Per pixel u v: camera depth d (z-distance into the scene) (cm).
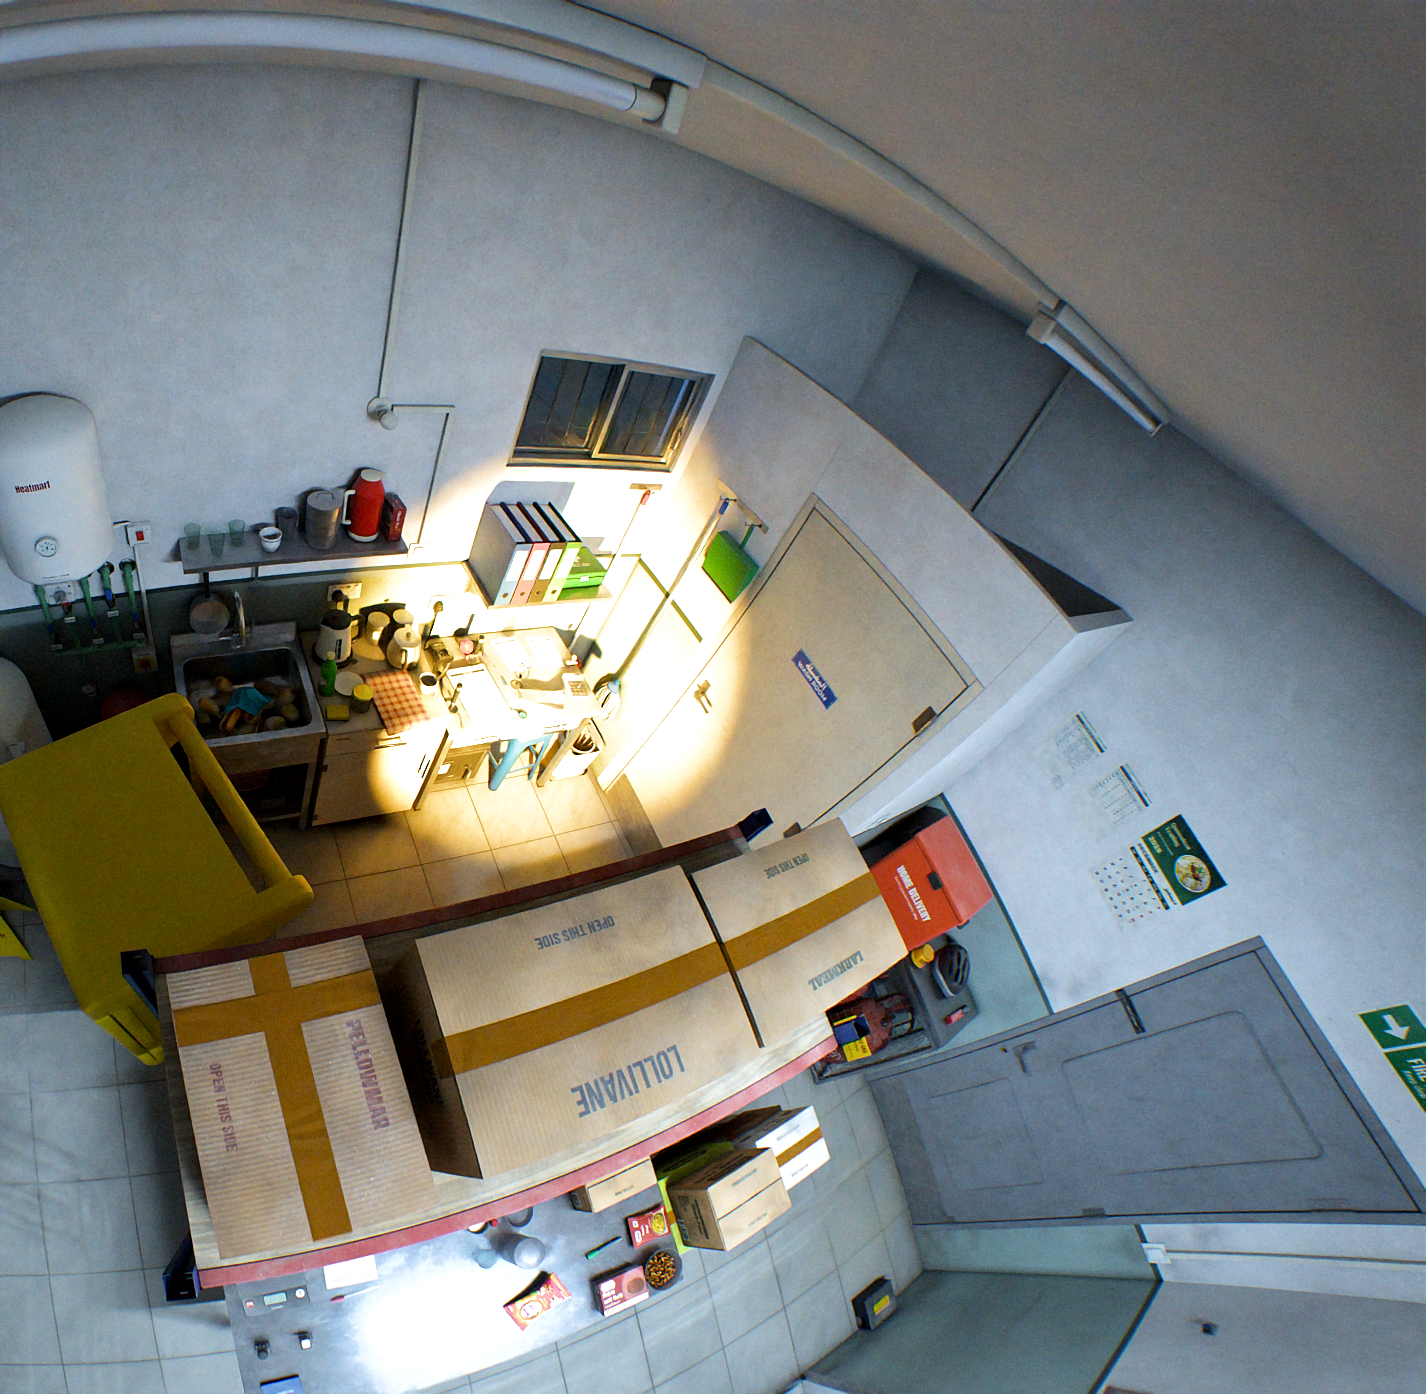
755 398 183.0
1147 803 93.4
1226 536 59.9
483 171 132.3
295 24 27.9
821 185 74.3
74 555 179.0
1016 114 10.7
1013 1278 102.2
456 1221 76.9
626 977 72.2
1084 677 117.7
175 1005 76.2
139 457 195.3
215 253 145.8
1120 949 98.9
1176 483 71.9
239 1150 65.4
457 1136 65.3
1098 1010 103.6
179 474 203.7
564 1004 70.4
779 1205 125.8
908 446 180.7
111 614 240.6
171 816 174.9
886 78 15.6
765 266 153.3
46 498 160.1
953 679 125.6
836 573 166.3
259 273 152.6
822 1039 88.6
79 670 271.6
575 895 110.2
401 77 109.8
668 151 123.4
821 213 132.7
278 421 193.8
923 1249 154.0
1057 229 19.8
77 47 27.2
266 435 197.4
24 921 282.6
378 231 146.1
